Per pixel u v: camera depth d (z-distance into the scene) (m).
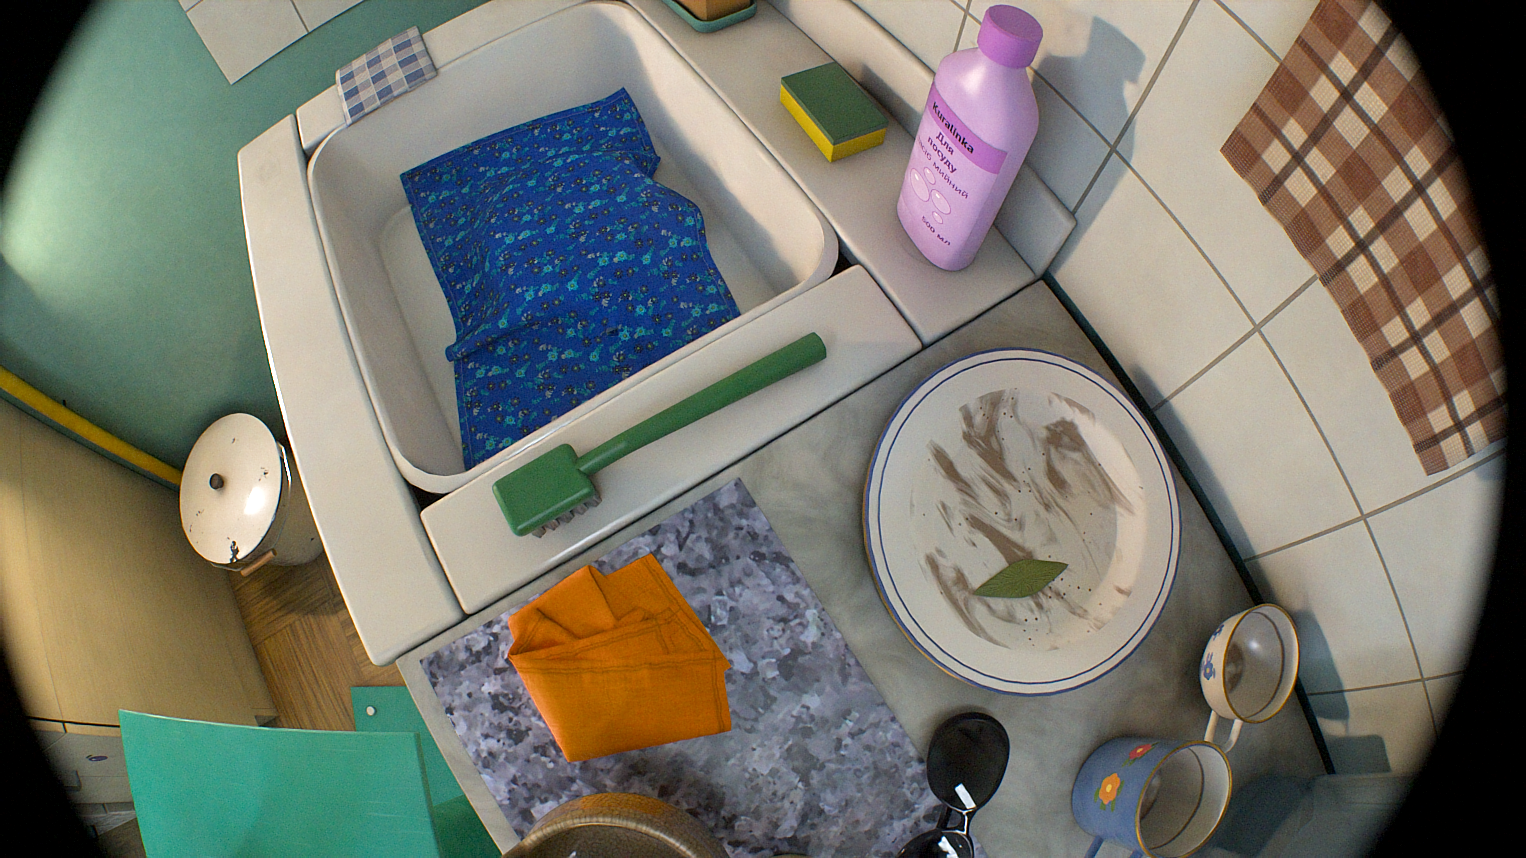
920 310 0.516
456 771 0.404
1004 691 0.394
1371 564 0.304
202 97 0.621
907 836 0.390
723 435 0.483
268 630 1.227
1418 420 0.202
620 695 0.405
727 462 0.479
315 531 1.229
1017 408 0.472
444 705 0.419
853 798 0.401
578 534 0.459
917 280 0.524
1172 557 0.421
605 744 0.396
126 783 0.808
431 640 0.435
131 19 0.444
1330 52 0.168
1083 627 0.414
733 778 0.407
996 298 0.521
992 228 0.543
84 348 0.745
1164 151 0.350
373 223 0.707
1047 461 0.465
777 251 0.639
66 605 0.656
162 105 0.580
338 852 0.465
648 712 0.404
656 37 0.624
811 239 0.567
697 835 0.311
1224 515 0.449
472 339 0.646
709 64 0.606
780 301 0.520
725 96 0.591
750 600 0.446
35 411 0.722
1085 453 0.466
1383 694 0.305
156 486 1.106
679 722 0.406
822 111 0.546
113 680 0.697
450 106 0.662
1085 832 0.380
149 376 0.911
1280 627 0.383
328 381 0.498
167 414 1.011
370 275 0.631
